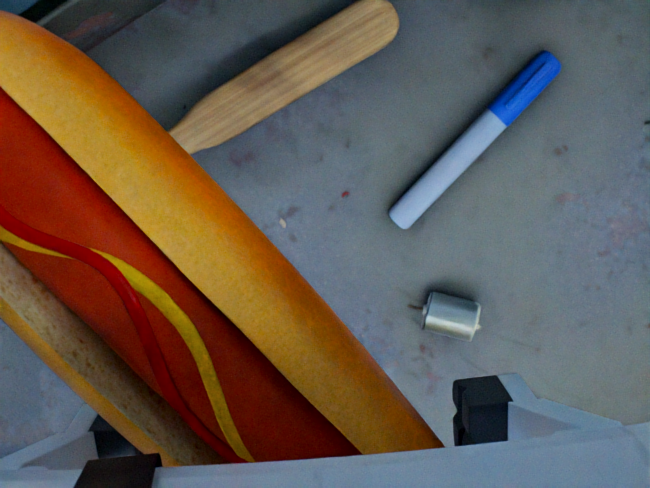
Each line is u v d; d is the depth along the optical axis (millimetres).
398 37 432
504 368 461
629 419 454
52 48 116
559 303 447
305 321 132
